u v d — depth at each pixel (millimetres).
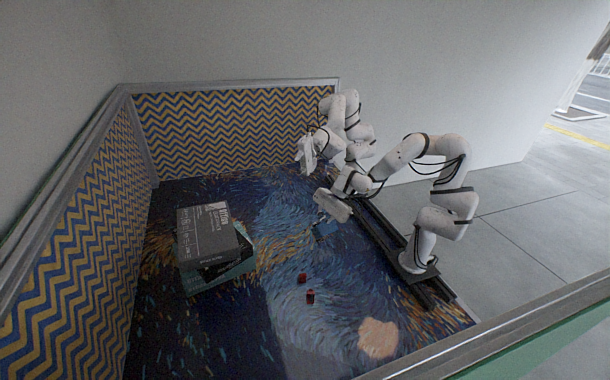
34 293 523
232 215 1458
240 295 1067
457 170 924
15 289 429
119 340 846
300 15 1828
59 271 610
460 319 1032
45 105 730
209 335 935
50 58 796
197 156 1681
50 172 701
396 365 344
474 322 1025
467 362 351
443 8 2155
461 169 940
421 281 1168
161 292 1060
